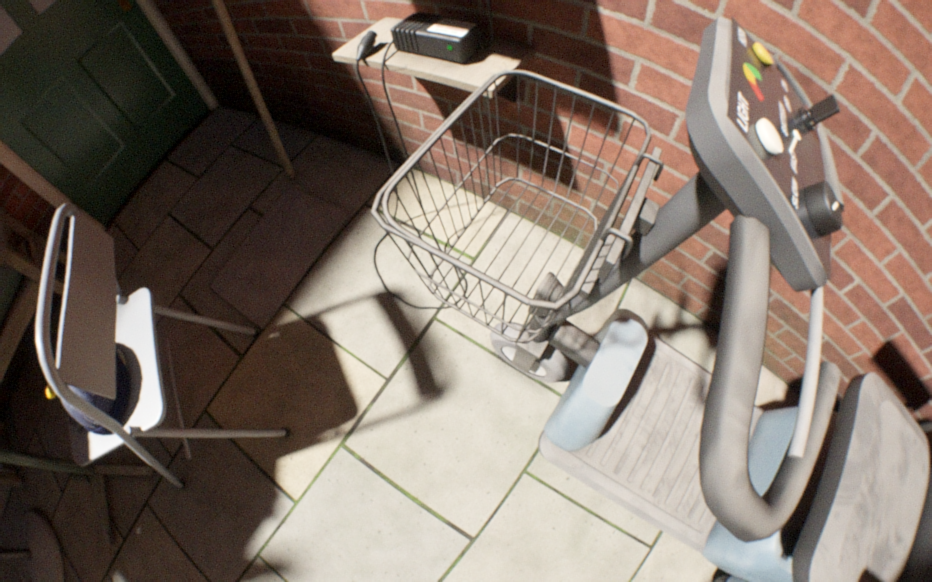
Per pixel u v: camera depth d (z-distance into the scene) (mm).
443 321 1109
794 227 129
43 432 1254
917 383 314
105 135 1366
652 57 474
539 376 984
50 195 1242
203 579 928
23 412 1332
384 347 1110
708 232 703
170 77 1474
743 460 121
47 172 1180
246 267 1299
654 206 320
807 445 144
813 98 284
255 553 944
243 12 974
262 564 929
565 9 501
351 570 892
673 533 646
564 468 764
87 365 452
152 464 757
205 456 1081
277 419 1087
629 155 707
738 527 125
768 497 140
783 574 390
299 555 927
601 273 320
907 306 295
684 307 973
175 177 1633
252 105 1615
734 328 141
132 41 1179
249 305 1237
